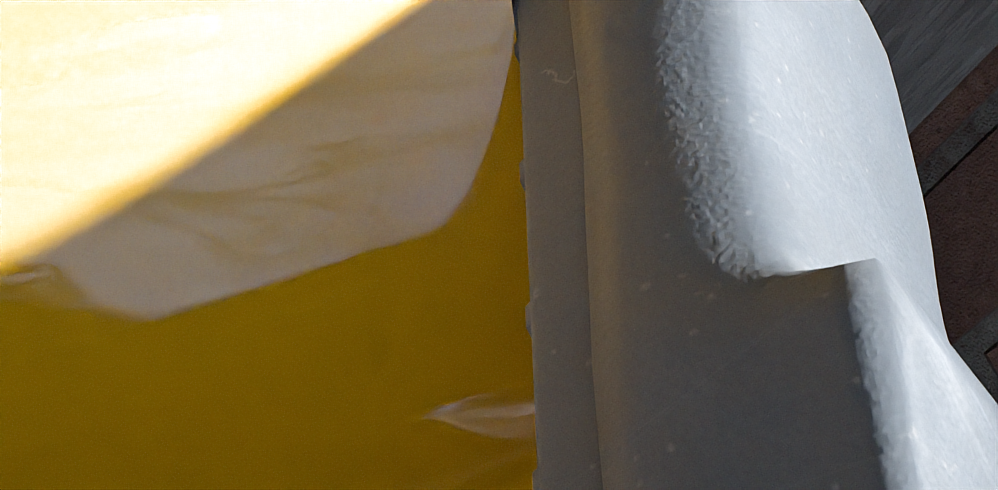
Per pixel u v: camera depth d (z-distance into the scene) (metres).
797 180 0.074
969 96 0.664
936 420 0.062
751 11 0.079
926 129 0.682
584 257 0.073
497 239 0.088
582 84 0.079
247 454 0.091
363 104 0.086
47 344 0.087
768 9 0.081
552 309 0.073
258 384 0.089
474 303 0.089
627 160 0.075
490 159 0.087
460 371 0.090
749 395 0.063
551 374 0.071
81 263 0.086
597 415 0.067
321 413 0.091
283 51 0.086
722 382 0.064
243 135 0.086
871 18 0.589
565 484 0.067
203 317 0.088
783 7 0.083
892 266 0.082
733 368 0.064
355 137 0.086
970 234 0.669
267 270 0.087
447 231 0.088
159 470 0.091
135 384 0.089
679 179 0.072
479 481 0.094
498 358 0.090
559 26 0.083
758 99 0.076
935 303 0.088
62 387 0.088
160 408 0.089
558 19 0.083
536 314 0.073
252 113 0.086
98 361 0.088
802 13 0.085
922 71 0.639
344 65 0.086
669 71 0.077
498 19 0.086
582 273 0.073
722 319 0.066
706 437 0.063
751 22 0.079
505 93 0.087
